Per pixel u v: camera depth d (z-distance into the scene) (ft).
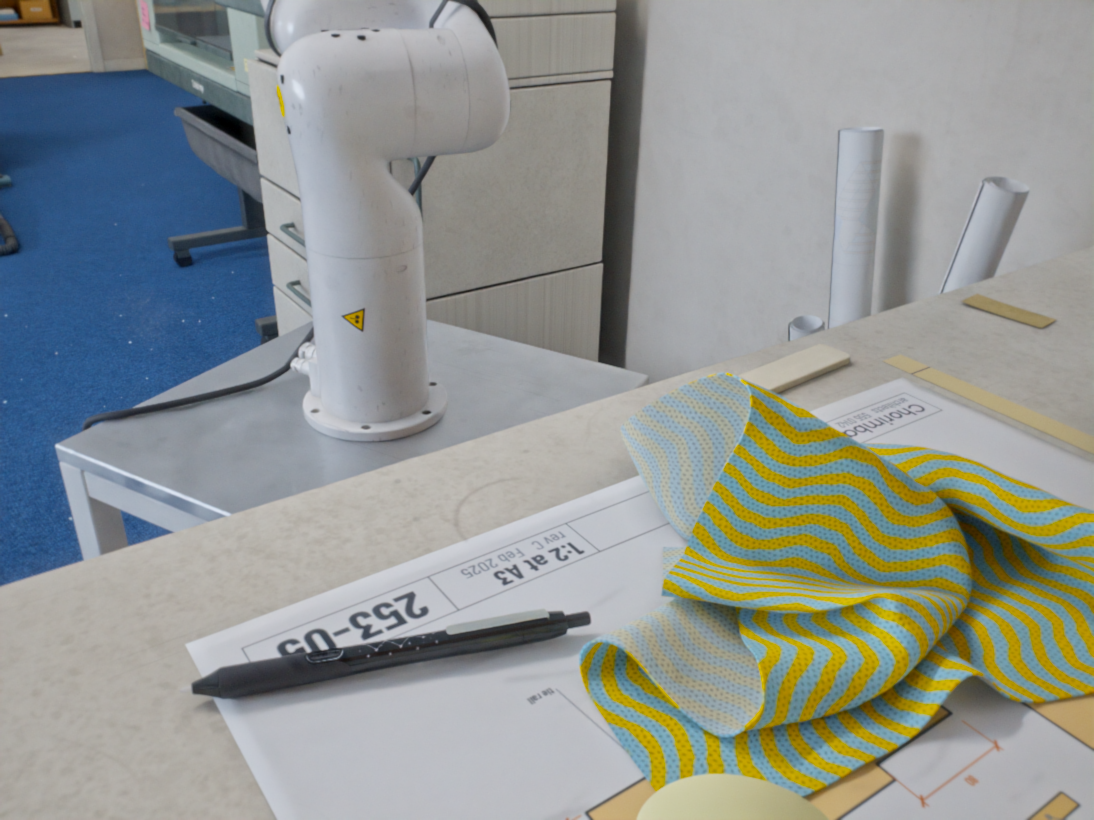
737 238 6.288
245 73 7.740
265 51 6.795
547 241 6.655
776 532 1.286
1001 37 4.536
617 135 7.023
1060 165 4.461
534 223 6.529
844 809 0.972
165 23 9.569
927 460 1.307
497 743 1.038
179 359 8.692
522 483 1.501
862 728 1.060
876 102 5.178
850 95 5.301
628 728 1.054
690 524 1.353
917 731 1.053
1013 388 1.839
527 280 6.695
